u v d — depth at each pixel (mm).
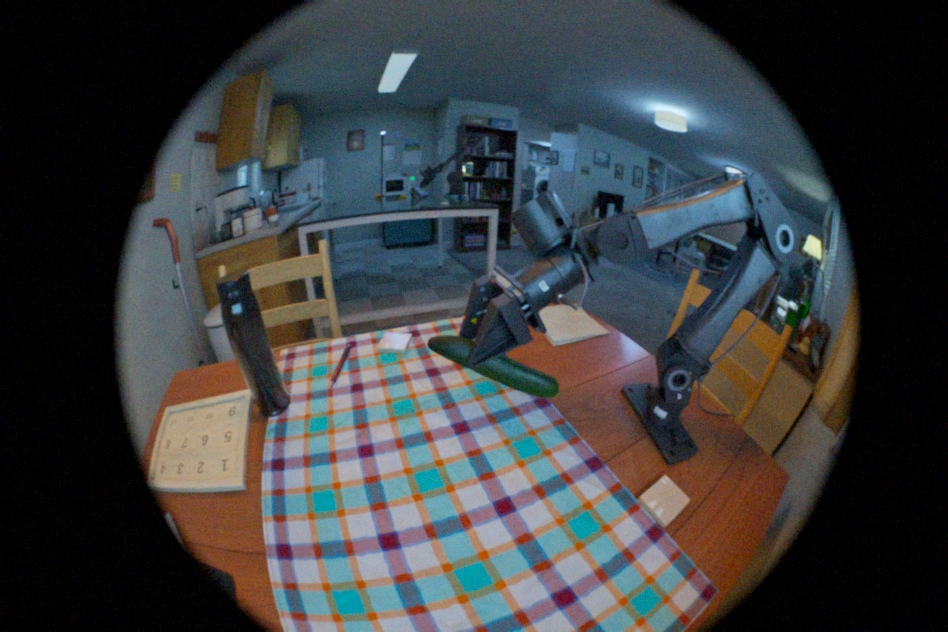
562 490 329
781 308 1075
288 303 1402
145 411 387
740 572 140
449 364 558
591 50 1242
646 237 305
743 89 743
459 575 225
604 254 340
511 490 331
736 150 2148
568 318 744
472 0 742
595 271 3652
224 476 248
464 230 4098
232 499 226
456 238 3967
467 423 431
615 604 176
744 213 226
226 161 1024
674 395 361
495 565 239
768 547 183
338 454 351
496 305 340
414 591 200
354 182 3653
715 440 374
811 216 2404
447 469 355
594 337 675
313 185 2903
